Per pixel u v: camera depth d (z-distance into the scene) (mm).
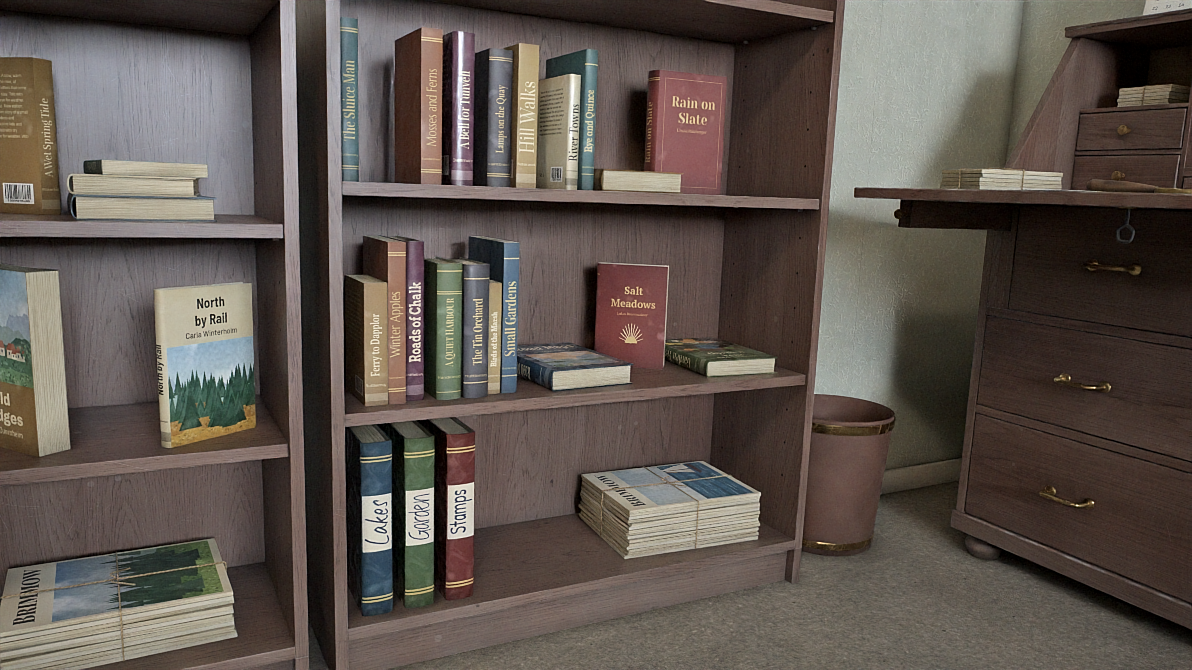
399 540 1317
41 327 1034
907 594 1611
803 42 1540
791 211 1589
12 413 1060
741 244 1725
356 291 1250
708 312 1790
